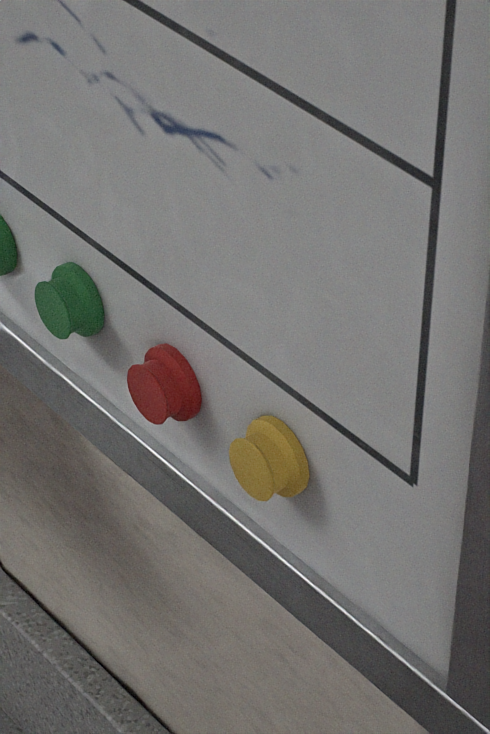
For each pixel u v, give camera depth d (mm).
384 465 632
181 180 662
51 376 791
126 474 843
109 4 654
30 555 964
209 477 730
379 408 621
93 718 921
